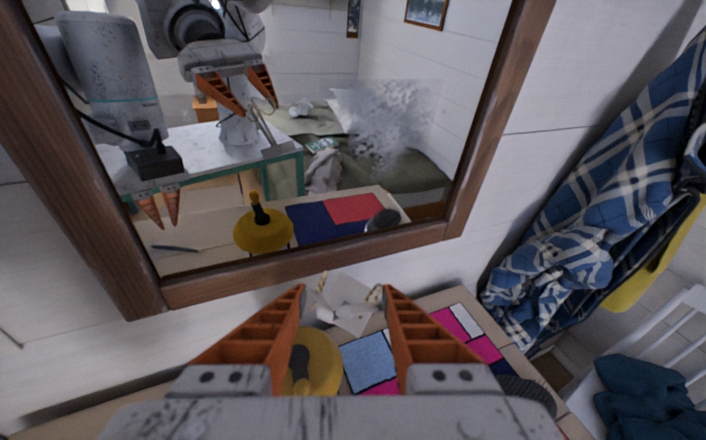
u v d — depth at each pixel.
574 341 1.542
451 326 0.555
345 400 0.085
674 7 0.427
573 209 0.561
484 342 0.535
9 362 0.339
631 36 0.428
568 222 0.574
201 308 0.409
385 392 0.449
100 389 0.425
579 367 1.542
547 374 1.573
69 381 0.393
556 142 0.509
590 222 0.507
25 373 0.357
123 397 0.418
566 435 0.431
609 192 0.476
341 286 0.241
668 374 0.989
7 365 0.340
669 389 0.988
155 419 0.078
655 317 1.058
